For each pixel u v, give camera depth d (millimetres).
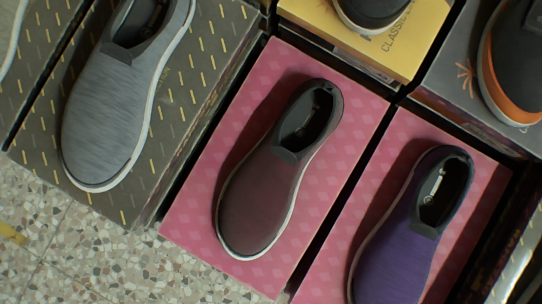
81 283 1275
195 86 922
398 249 947
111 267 1276
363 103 1040
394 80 987
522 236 913
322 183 1037
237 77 1062
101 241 1277
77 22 949
